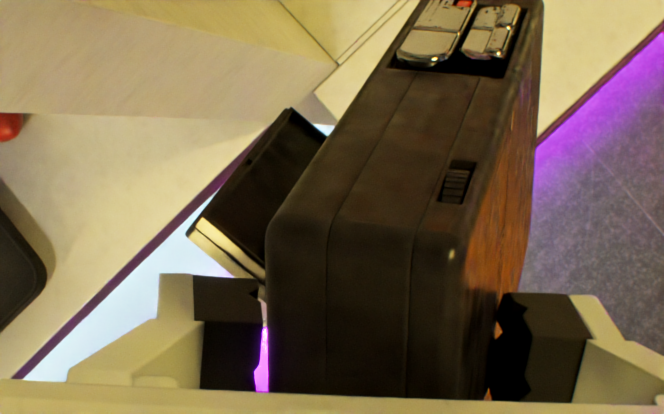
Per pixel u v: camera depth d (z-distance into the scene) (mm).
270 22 442
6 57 255
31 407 123
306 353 142
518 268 222
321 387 144
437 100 170
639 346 165
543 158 1354
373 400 131
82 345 970
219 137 516
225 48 364
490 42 187
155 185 527
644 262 1329
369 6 489
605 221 1338
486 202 148
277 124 240
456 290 133
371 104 169
